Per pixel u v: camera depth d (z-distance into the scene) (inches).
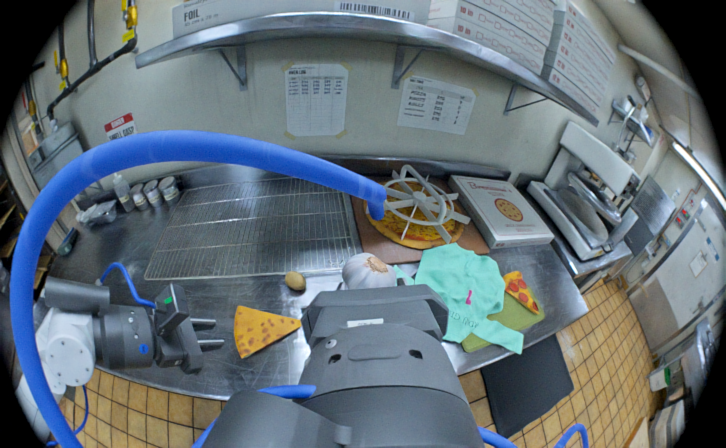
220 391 13.23
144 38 10.63
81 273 15.80
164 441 25.01
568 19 6.74
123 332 6.04
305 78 22.59
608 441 21.13
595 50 8.10
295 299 19.74
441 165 33.85
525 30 9.47
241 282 20.15
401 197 28.62
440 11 10.97
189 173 26.99
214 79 19.49
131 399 28.28
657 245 44.19
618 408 28.19
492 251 26.16
